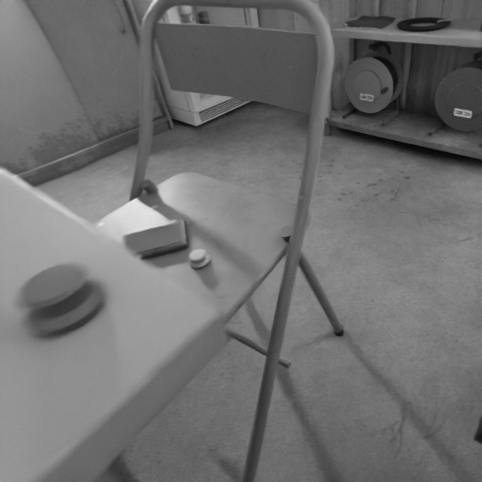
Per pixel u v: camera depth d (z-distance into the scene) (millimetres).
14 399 143
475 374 865
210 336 166
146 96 703
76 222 229
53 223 230
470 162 1621
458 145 1556
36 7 1543
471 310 1005
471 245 1205
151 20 661
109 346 156
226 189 739
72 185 1687
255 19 2136
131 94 1921
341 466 737
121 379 144
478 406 810
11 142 1577
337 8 1872
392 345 935
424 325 976
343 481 718
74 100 1702
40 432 133
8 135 1563
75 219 232
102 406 136
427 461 736
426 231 1274
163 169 1757
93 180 1713
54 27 1596
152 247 588
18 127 1578
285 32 550
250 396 856
